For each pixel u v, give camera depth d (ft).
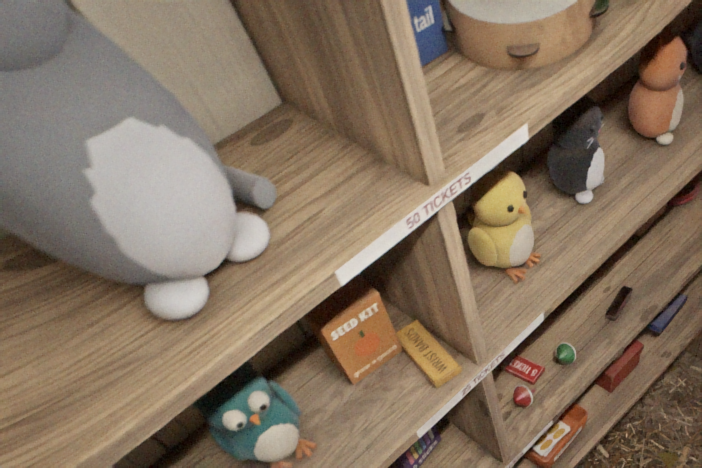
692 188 5.158
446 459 4.051
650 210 3.468
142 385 1.751
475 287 3.271
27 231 1.594
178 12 2.074
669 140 3.675
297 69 2.144
